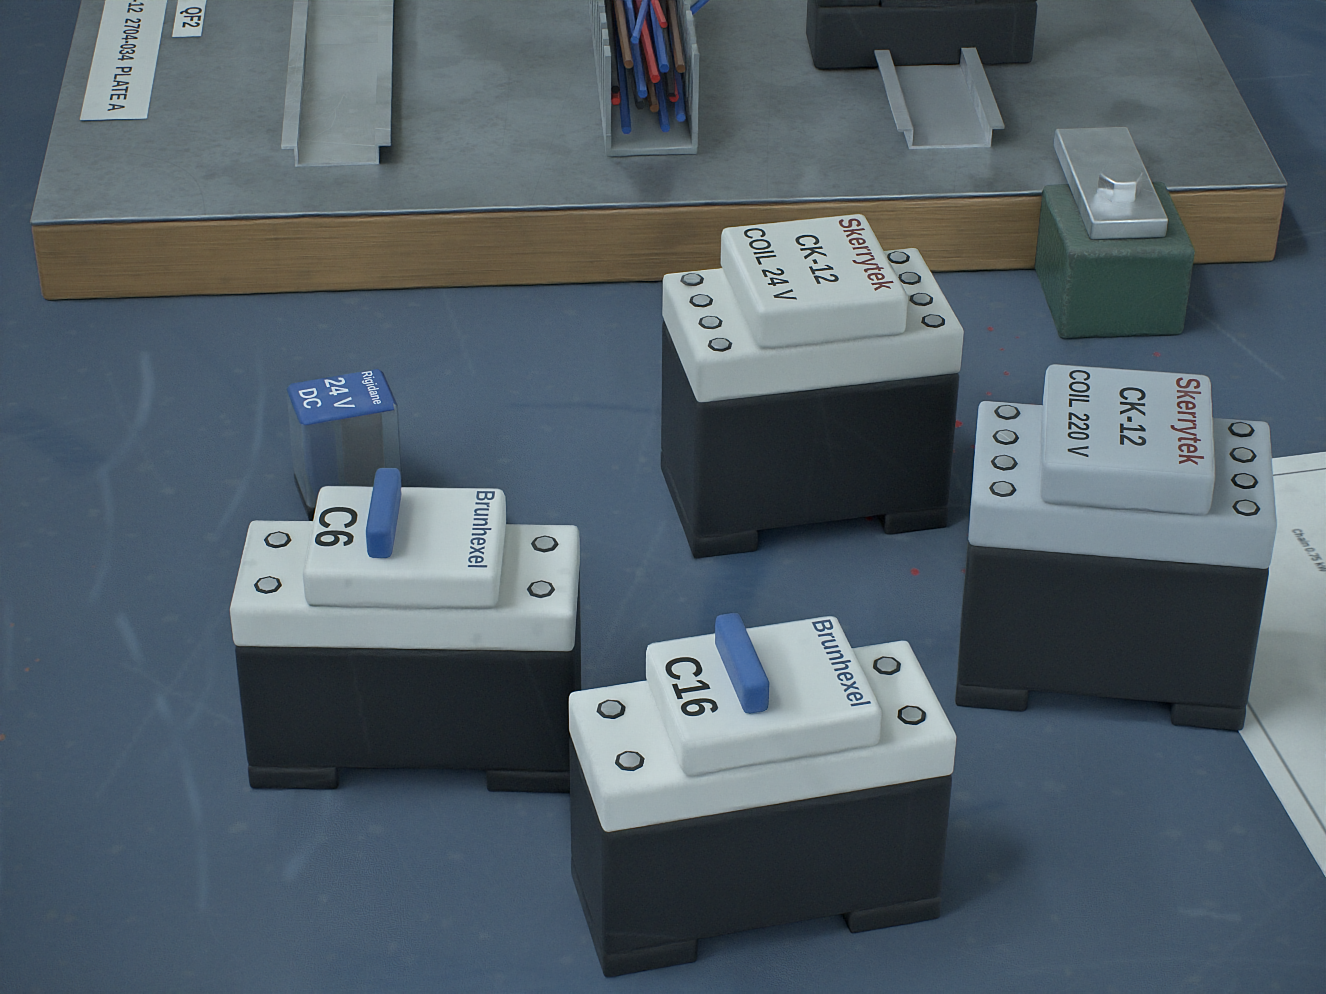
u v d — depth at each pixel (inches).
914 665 24.38
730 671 23.37
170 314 33.37
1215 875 25.44
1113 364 32.59
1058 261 32.84
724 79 36.02
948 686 27.66
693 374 28.13
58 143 34.47
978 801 26.26
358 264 33.57
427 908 25.02
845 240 28.77
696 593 28.89
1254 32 39.90
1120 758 26.78
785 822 23.70
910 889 24.60
